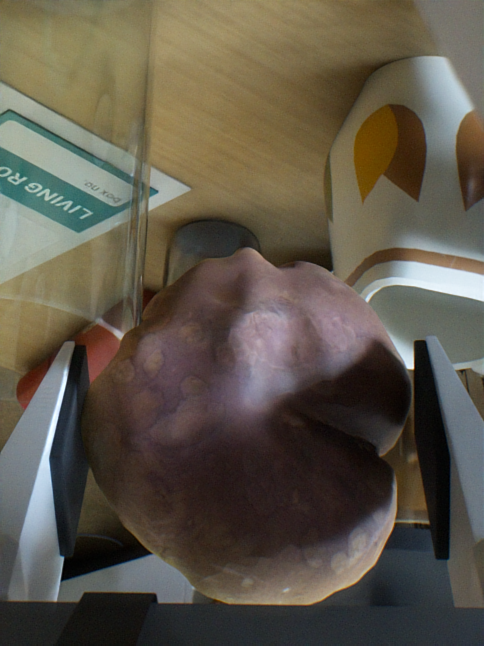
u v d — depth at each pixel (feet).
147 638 0.500
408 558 1.592
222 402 0.709
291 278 0.768
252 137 1.683
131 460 0.705
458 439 0.648
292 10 1.478
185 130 1.687
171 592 9.494
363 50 1.520
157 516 0.699
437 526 0.666
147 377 0.722
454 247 1.349
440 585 1.628
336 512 0.708
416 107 1.437
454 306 1.509
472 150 1.401
